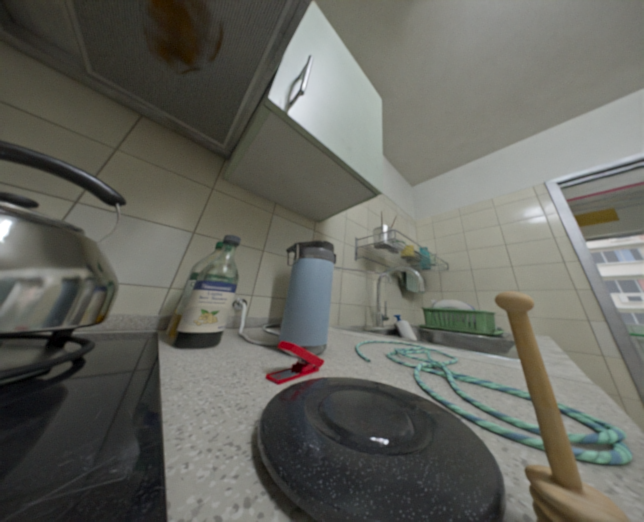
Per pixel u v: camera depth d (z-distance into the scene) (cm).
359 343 37.1
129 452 7.7
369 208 116.9
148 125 46.9
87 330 33.1
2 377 11.6
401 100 111.3
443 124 123.7
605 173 100.5
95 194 21.3
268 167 50.6
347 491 6.4
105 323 34.6
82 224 36.1
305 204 67.8
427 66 95.2
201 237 49.7
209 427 10.4
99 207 38.2
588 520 5.1
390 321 105.6
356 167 50.3
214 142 53.8
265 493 7.0
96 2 29.3
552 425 6.3
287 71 38.7
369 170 55.4
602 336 83.4
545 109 111.0
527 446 10.6
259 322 54.0
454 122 121.9
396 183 159.3
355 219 103.2
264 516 6.2
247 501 6.7
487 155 144.7
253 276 57.1
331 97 49.0
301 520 6.2
